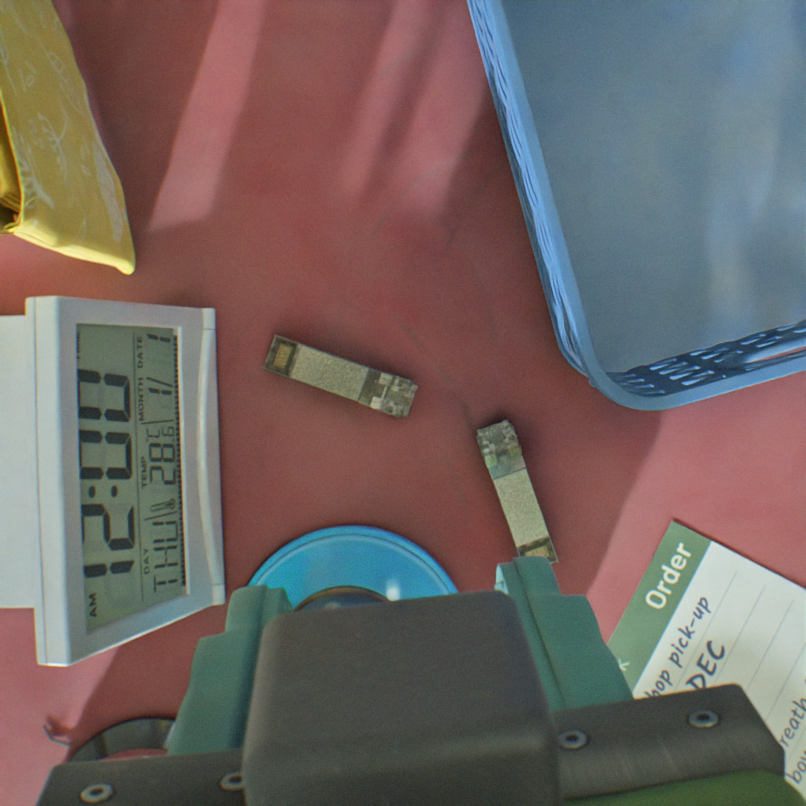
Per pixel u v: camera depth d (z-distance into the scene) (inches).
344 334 17.04
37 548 12.76
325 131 17.37
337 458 16.82
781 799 5.01
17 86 12.82
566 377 17.28
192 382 16.09
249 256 17.04
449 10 17.77
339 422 16.89
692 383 13.60
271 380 16.86
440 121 17.55
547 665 7.28
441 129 17.54
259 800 4.17
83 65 17.14
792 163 17.69
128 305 14.57
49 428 12.88
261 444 16.74
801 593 17.21
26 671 16.01
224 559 16.49
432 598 5.54
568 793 5.27
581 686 6.91
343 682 4.73
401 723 4.38
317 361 16.59
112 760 5.61
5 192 12.08
